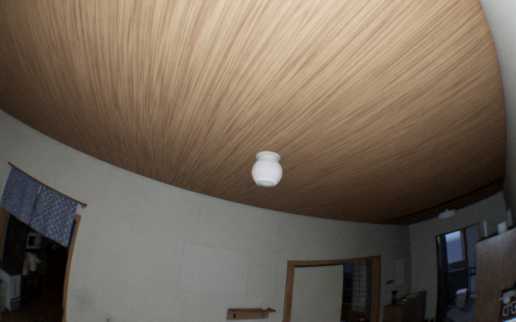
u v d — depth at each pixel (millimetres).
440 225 2757
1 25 326
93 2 397
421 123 717
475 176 1185
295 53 544
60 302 1559
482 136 711
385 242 2862
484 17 276
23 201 898
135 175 1674
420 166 1057
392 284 2495
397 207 1972
